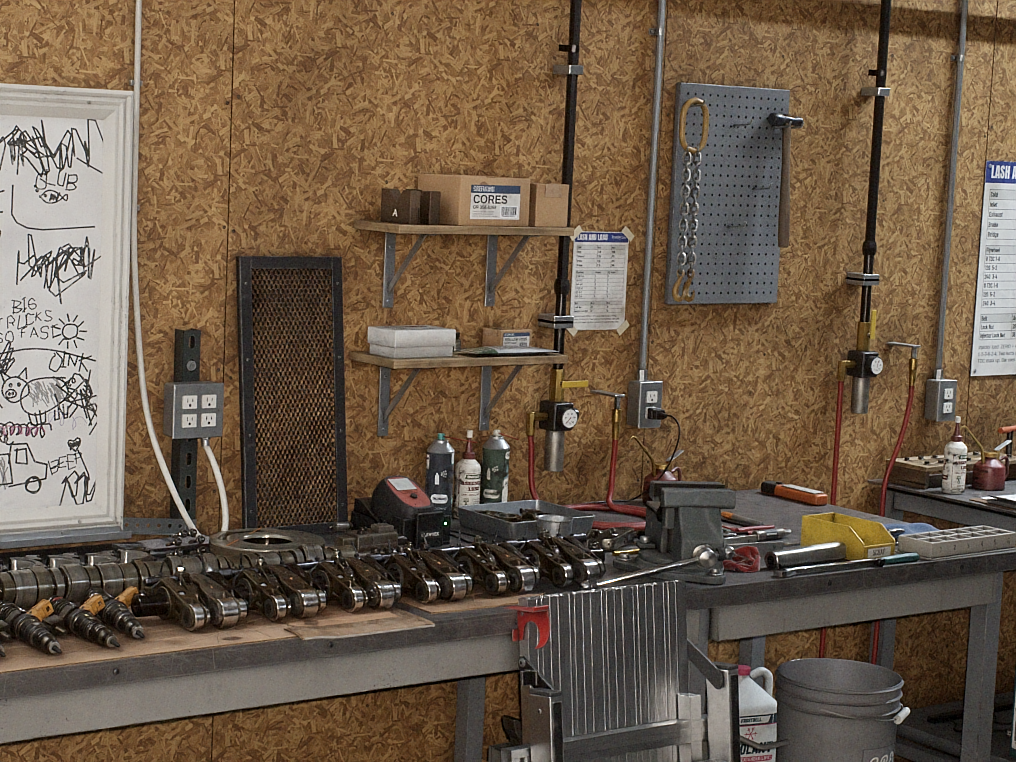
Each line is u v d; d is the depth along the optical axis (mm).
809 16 5501
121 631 3675
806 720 4898
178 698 3607
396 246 4819
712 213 5358
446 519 4614
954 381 5930
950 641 6142
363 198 4750
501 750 3937
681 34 5249
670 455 5399
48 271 4266
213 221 4529
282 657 3705
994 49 5940
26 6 4221
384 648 3834
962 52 5834
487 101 4921
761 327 5535
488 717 5148
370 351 4741
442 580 4041
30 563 4073
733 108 5357
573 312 5148
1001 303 6084
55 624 3619
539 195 4814
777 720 5009
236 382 4612
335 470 4794
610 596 4104
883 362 5828
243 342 4566
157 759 4609
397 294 4837
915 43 5748
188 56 4446
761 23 5404
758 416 5568
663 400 5362
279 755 4798
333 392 4710
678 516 4271
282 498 4634
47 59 4260
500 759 4343
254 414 4583
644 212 5248
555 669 4024
